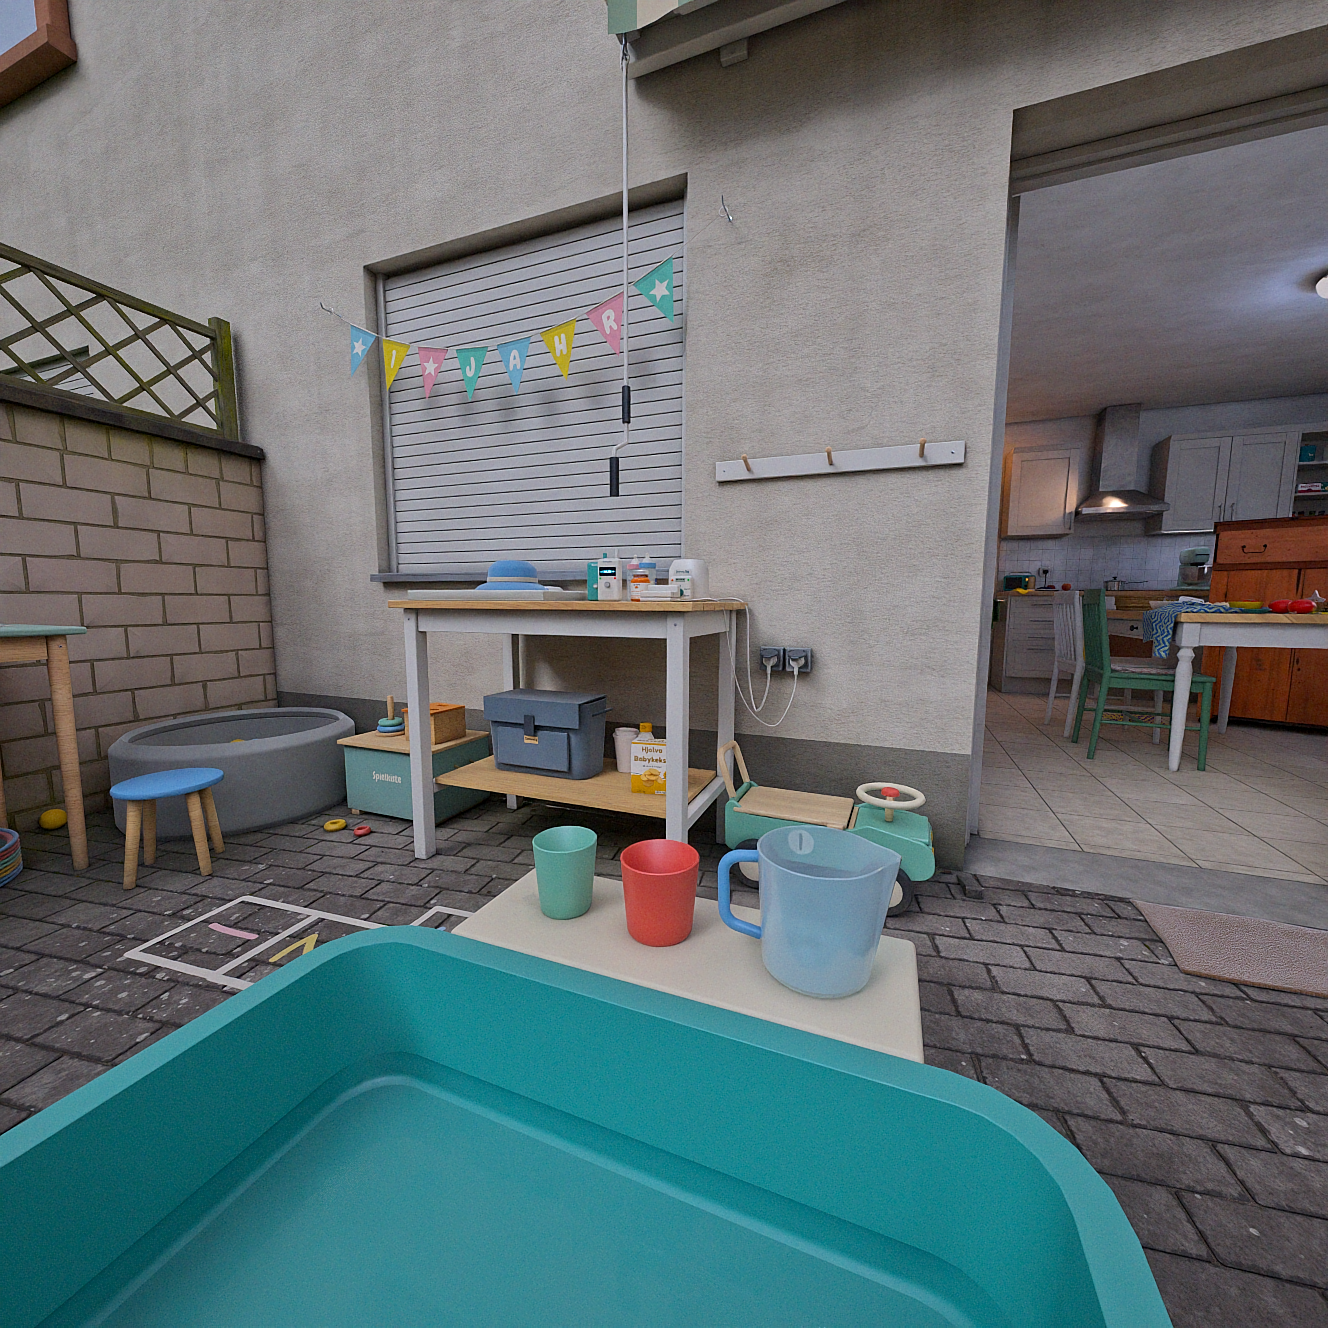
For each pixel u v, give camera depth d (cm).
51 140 292.9
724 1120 39.1
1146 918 142.2
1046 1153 30.7
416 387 232.4
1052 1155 30.6
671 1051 40.4
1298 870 169.6
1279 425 462.3
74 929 136.2
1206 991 116.4
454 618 161.0
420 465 235.7
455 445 228.1
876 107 156.1
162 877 161.9
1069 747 313.6
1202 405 478.6
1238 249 269.1
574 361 205.2
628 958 47.3
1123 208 241.6
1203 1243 70.6
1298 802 228.0
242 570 254.9
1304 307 321.2
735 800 163.5
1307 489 440.0
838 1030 39.5
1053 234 258.9
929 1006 111.7
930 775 168.4
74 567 202.4
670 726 138.6
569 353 192.2
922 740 168.2
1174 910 145.7
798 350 169.9
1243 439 446.5
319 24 222.7
